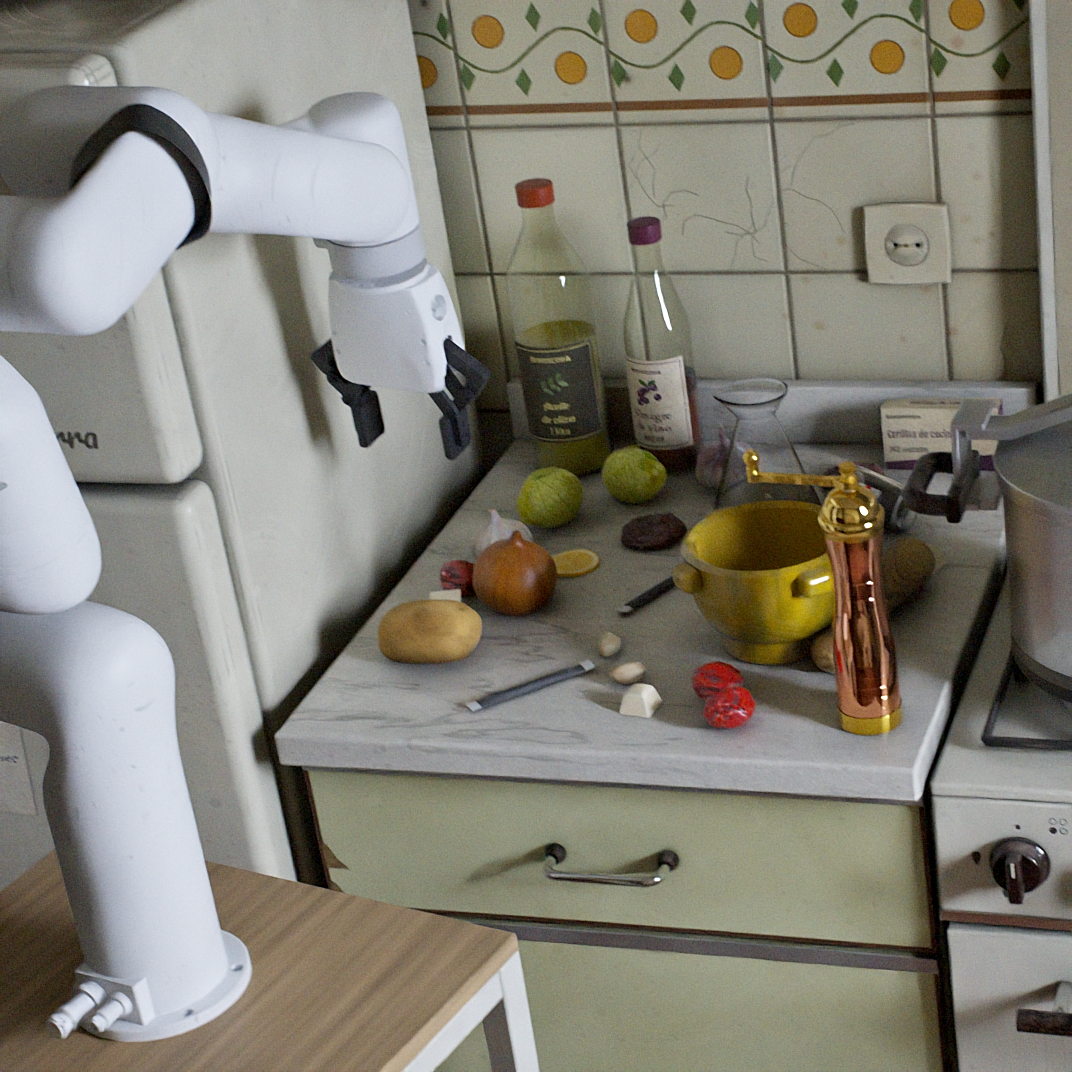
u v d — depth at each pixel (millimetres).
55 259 1500
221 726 2013
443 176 2408
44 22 1892
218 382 1961
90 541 1633
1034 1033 1881
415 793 2028
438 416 2379
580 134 2346
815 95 2262
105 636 1656
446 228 2434
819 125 2275
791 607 1968
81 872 1723
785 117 2280
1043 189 2212
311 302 2113
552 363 2335
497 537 2223
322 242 1985
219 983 1797
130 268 1545
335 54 2147
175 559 1946
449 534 2313
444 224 2381
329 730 2005
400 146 1918
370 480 2236
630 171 2349
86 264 1511
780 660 2012
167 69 1876
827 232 2322
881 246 2303
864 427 2381
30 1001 1824
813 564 1960
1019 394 2319
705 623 2096
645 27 2279
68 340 1877
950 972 1941
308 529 2119
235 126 1740
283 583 2077
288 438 2079
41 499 1588
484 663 2077
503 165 2384
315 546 2133
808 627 1989
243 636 2016
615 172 2354
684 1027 2063
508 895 2051
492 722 1986
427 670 2077
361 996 1779
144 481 1924
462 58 2344
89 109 1589
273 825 2075
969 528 2200
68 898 1761
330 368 2059
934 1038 1994
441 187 2414
